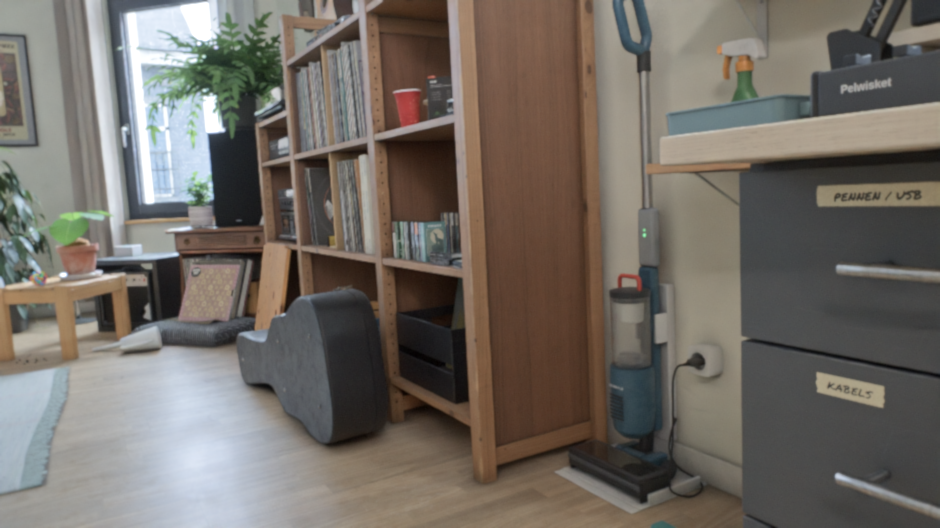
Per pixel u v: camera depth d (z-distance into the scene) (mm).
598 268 1781
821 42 1250
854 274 566
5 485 1768
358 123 2194
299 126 2736
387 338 2077
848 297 616
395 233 2015
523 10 1636
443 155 2159
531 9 1647
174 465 1858
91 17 4402
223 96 3460
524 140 1661
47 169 4577
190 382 2718
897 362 584
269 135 3234
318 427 1943
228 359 3084
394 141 2070
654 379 1593
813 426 659
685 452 1623
